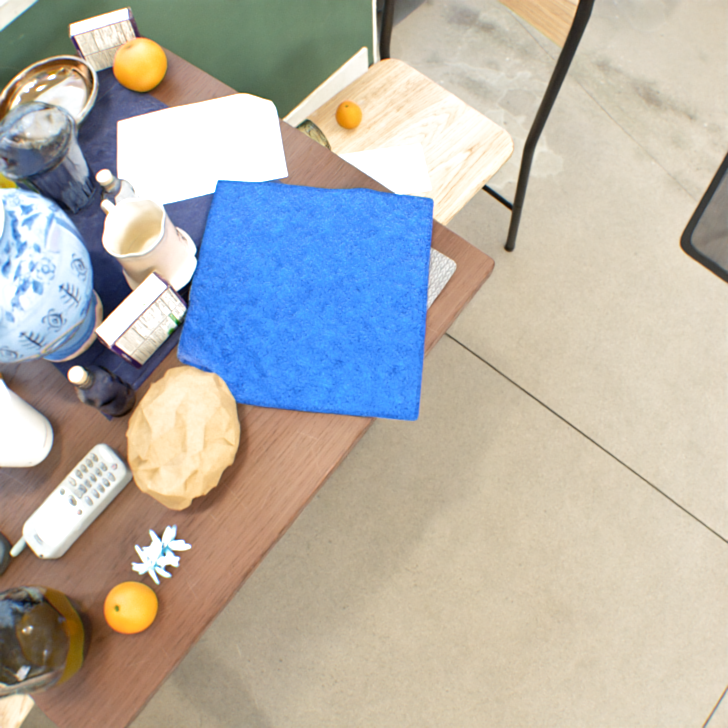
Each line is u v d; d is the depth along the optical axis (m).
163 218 0.560
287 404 0.604
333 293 0.638
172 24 0.981
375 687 1.177
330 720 1.152
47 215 0.482
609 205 1.547
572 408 1.374
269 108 0.726
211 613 0.542
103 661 0.522
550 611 1.233
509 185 1.556
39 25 0.757
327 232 0.661
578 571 1.260
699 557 1.271
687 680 1.184
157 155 0.696
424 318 0.633
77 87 0.708
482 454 1.337
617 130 1.628
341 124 1.030
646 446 1.349
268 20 1.189
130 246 0.623
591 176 1.574
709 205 1.550
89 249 0.655
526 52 1.712
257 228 0.657
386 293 0.640
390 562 1.260
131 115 0.717
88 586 0.544
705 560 1.268
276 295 0.636
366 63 1.621
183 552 0.559
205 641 1.195
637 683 1.184
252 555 0.561
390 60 1.112
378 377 0.612
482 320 1.435
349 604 1.230
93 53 0.707
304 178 0.691
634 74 1.703
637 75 1.702
